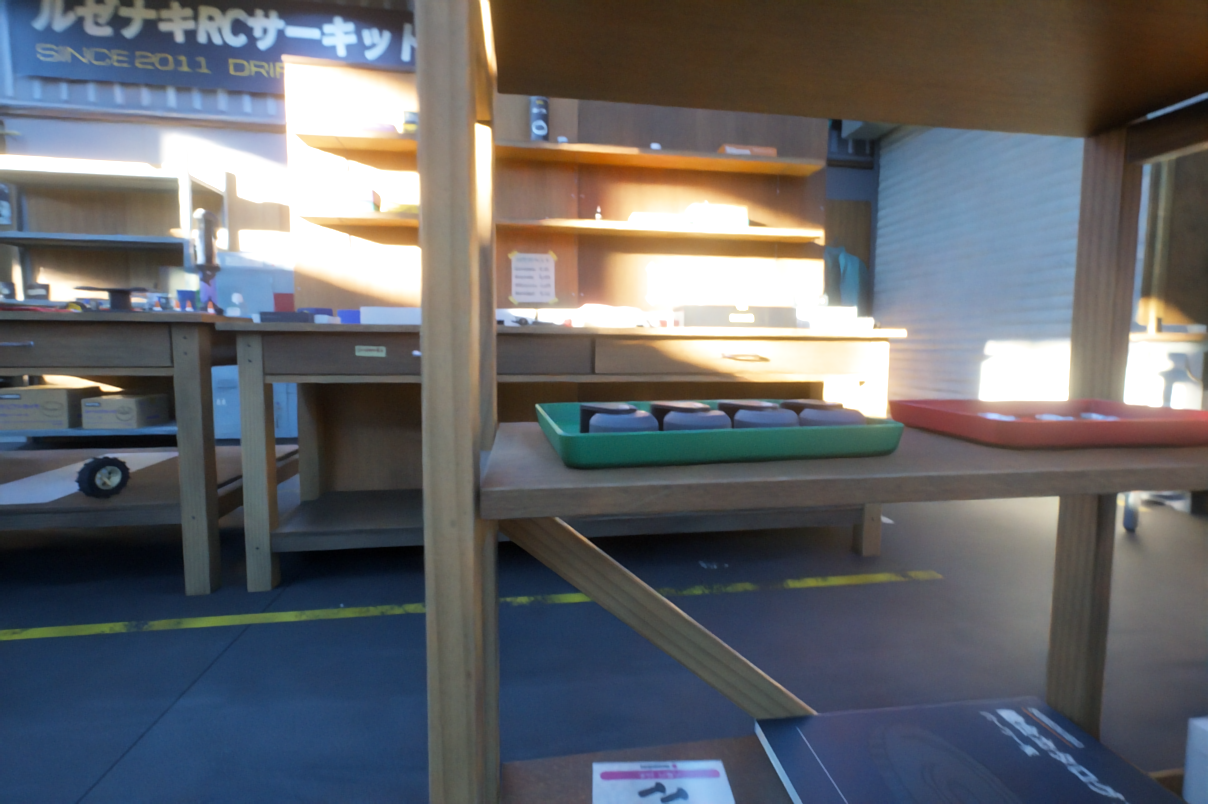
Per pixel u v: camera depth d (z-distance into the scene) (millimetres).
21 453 2048
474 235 258
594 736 946
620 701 1039
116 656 1175
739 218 1963
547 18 338
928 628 1316
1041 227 2914
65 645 1216
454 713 255
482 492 252
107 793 820
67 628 1287
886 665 1162
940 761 472
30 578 1556
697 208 1936
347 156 1853
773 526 1715
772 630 1302
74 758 888
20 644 1219
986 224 3260
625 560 1716
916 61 386
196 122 3586
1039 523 2103
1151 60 382
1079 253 534
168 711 1002
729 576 1603
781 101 450
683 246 2056
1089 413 467
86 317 1340
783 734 503
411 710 1010
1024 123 491
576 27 347
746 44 365
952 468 300
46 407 3273
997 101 448
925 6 323
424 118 234
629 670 1138
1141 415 451
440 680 253
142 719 981
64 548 1781
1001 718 527
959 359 3471
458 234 239
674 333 1573
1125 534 1987
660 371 1610
